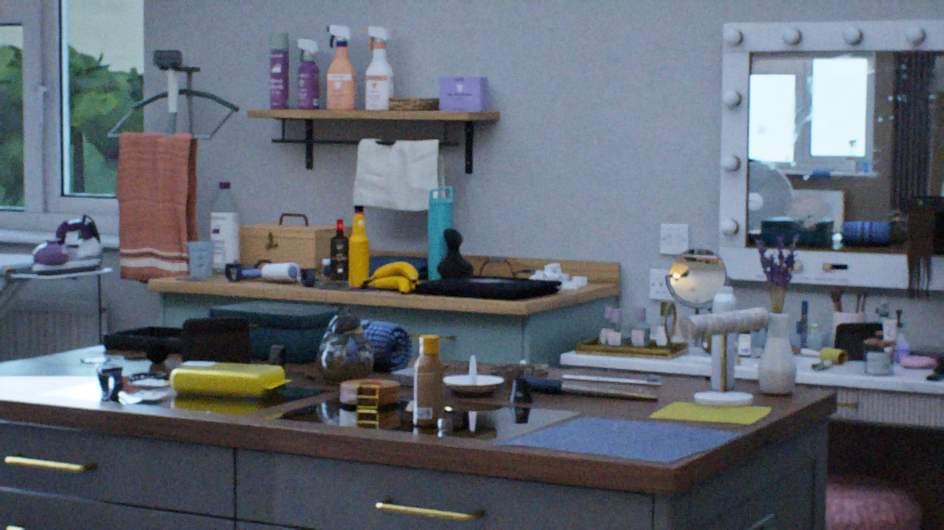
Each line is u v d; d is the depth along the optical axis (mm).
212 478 2905
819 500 3196
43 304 6062
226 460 2890
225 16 5753
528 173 5303
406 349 3447
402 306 4794
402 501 2744
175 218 5550
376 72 5367
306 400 3078
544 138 5271
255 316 3562
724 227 4928
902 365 4504
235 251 5370
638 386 3258
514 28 5289
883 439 4818
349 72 5416
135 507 2983
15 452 3092
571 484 2596
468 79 5266
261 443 2838
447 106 5311
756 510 2896
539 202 5294
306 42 5489
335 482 2797
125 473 2986
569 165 5241
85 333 5997
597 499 2594
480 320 4734
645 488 2542
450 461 2684
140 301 5993
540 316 4726
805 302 4862
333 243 5160
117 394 3106
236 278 5107
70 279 6123
